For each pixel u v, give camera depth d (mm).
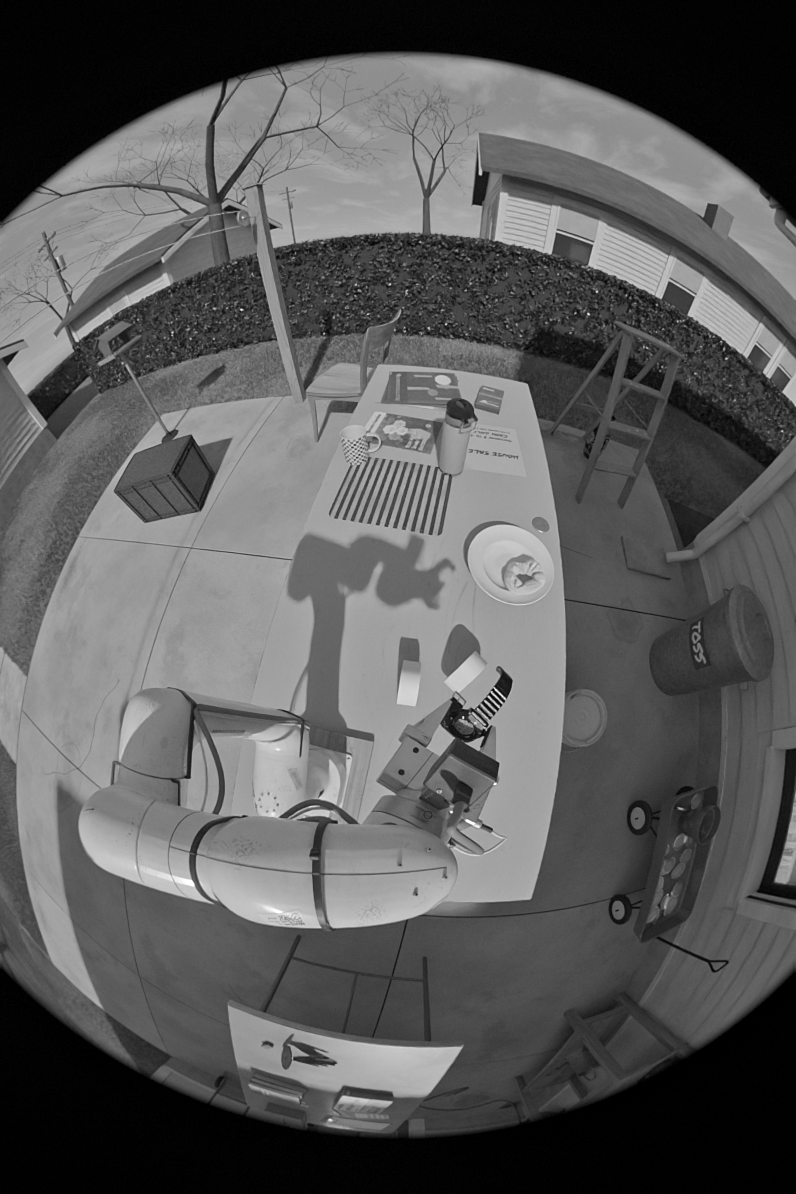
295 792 356
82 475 2213
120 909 694
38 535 1910
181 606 1581
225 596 1606
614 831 1053
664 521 1843
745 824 578
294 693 682
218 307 2502
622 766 1200
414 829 178
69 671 1373
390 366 1275
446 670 704
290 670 704
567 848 1049
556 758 610
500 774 603
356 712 666
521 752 621
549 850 1056
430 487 920
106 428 2643
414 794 243
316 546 841
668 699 1322
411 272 2210
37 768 1013
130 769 186
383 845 154
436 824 212
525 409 1128
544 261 1726
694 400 2478
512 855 518
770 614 839
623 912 717
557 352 2789
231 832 136
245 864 116
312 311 2754
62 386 3900
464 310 2587
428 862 150
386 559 822
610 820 1084
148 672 1413
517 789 586
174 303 2271
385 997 660
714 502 1979
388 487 920
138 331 2485
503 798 579
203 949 705
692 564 1546
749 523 1003
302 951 805
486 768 195
